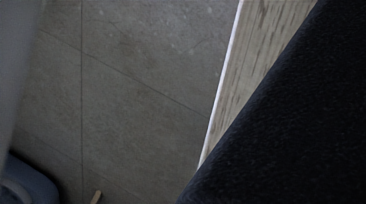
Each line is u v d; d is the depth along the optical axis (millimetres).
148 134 1952
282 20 236
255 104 109
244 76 266
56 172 2466
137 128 1962
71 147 2265
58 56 1930
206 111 1733
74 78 1963
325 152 94
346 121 97
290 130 99
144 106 1867
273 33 242
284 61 116
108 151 2146
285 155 95
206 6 1478
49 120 2221
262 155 97
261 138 100
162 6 1554
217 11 1471
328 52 112
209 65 1606
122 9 1637
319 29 119
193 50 1601
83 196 2480
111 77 1858
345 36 114
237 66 264
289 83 109
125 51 1744
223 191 94
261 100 108
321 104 102
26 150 2480
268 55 251
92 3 1683
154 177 2102
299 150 95
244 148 100
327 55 111
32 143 2411
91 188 2397
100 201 2430
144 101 1850
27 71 2083
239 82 270
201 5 1485
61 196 2592
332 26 118
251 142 100
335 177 90
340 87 104
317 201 87
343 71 107
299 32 123
